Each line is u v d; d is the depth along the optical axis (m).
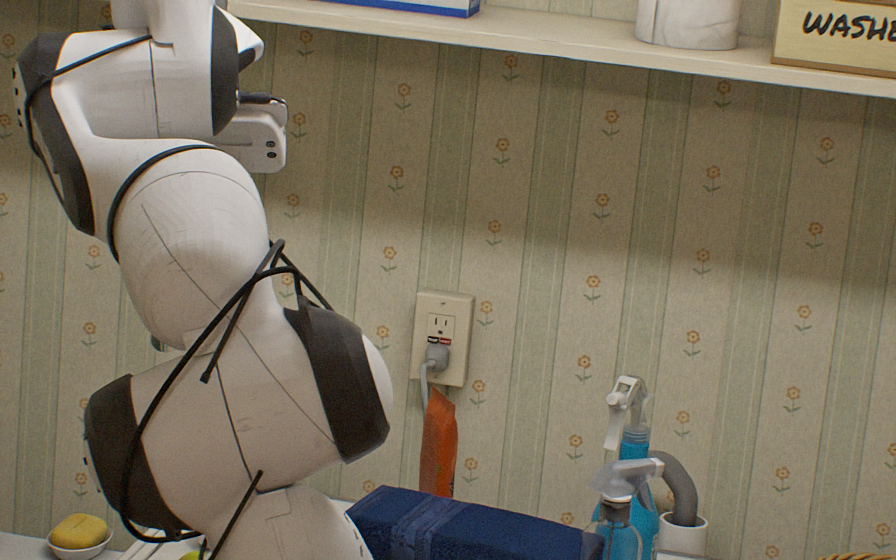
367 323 2.957
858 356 2.830
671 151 2.823
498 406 2.944
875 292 2.808
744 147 2.803
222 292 1.616
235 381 1.604
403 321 2.946
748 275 2.837
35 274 3.041
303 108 2.912
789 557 2.905
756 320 2.847
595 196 2.856
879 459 2.853
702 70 2.552
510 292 2.907
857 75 2.532
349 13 2.641
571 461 2.939
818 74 2.526
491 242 2.898
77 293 3.034
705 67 2.551
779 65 2.552
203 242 1.618
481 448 2.961
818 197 2.797
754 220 2.820
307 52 2.894
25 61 1.888
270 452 1.604
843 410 2.849
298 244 2.953
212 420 1.595
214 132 1.922
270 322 1.628
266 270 1.622
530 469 2.953
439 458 2.663
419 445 2.979
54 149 1.787
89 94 1.878
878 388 2.833
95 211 1.742
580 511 2.952
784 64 2.554
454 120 2.873
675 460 2.849
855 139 2.772
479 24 2.651
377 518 2.516
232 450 1.598
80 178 1.745
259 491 1.635
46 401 3.079
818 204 2.799
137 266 1.633
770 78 2.538
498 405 2.944
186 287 1.610
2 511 3.129
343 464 3.007
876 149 2.769
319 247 2.948
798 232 2.812
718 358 2.868
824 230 2.804
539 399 2.930
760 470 2.888
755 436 2.880
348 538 1.673
